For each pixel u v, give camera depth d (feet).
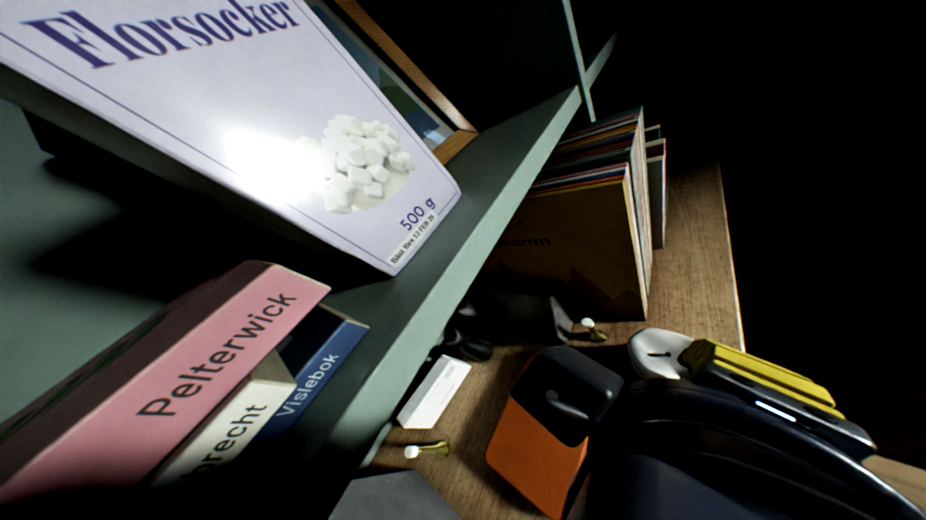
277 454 0.232
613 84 2.406
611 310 1.132
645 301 1.037
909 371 1.723
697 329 0.977
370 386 0.246
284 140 0.264
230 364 0.204
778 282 2.461
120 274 0.670
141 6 0.193
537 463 0.872
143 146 0.204
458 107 0.917
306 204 0.282
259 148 0.248
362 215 0.333
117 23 0.184
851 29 1.709
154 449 0.175
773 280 2.494
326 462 0.216
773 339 2.181
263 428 0.230
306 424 0.242
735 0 1.772
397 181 0.376
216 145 0.224
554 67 0.693
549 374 0.213
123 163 0.534
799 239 2.643
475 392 1.248
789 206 2.946
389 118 0.367
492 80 0.785
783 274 2.489
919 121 1.982
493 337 1.441
